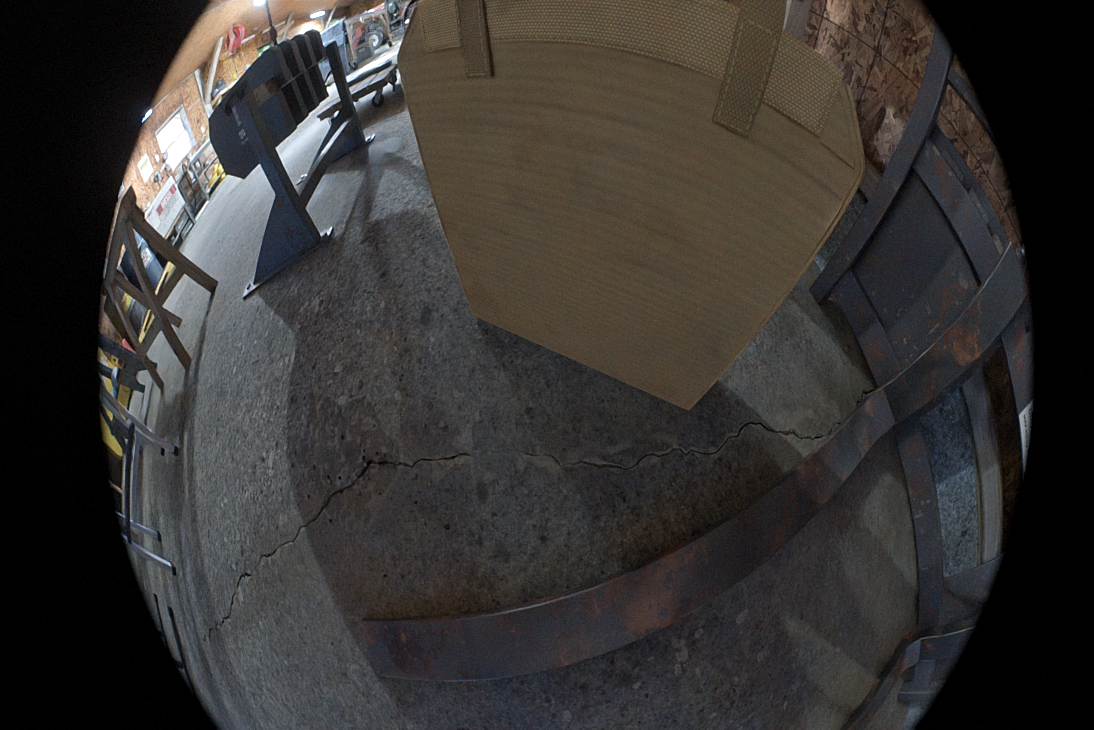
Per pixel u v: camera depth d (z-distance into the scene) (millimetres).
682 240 208
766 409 408
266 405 382
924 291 224
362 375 421
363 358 435
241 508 280
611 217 223
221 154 277
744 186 152
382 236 573
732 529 304
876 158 332
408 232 573
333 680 194
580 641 254
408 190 653
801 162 117
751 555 287
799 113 96
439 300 487
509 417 401
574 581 310
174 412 311
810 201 131
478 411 403
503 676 234
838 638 214
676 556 295
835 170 105
